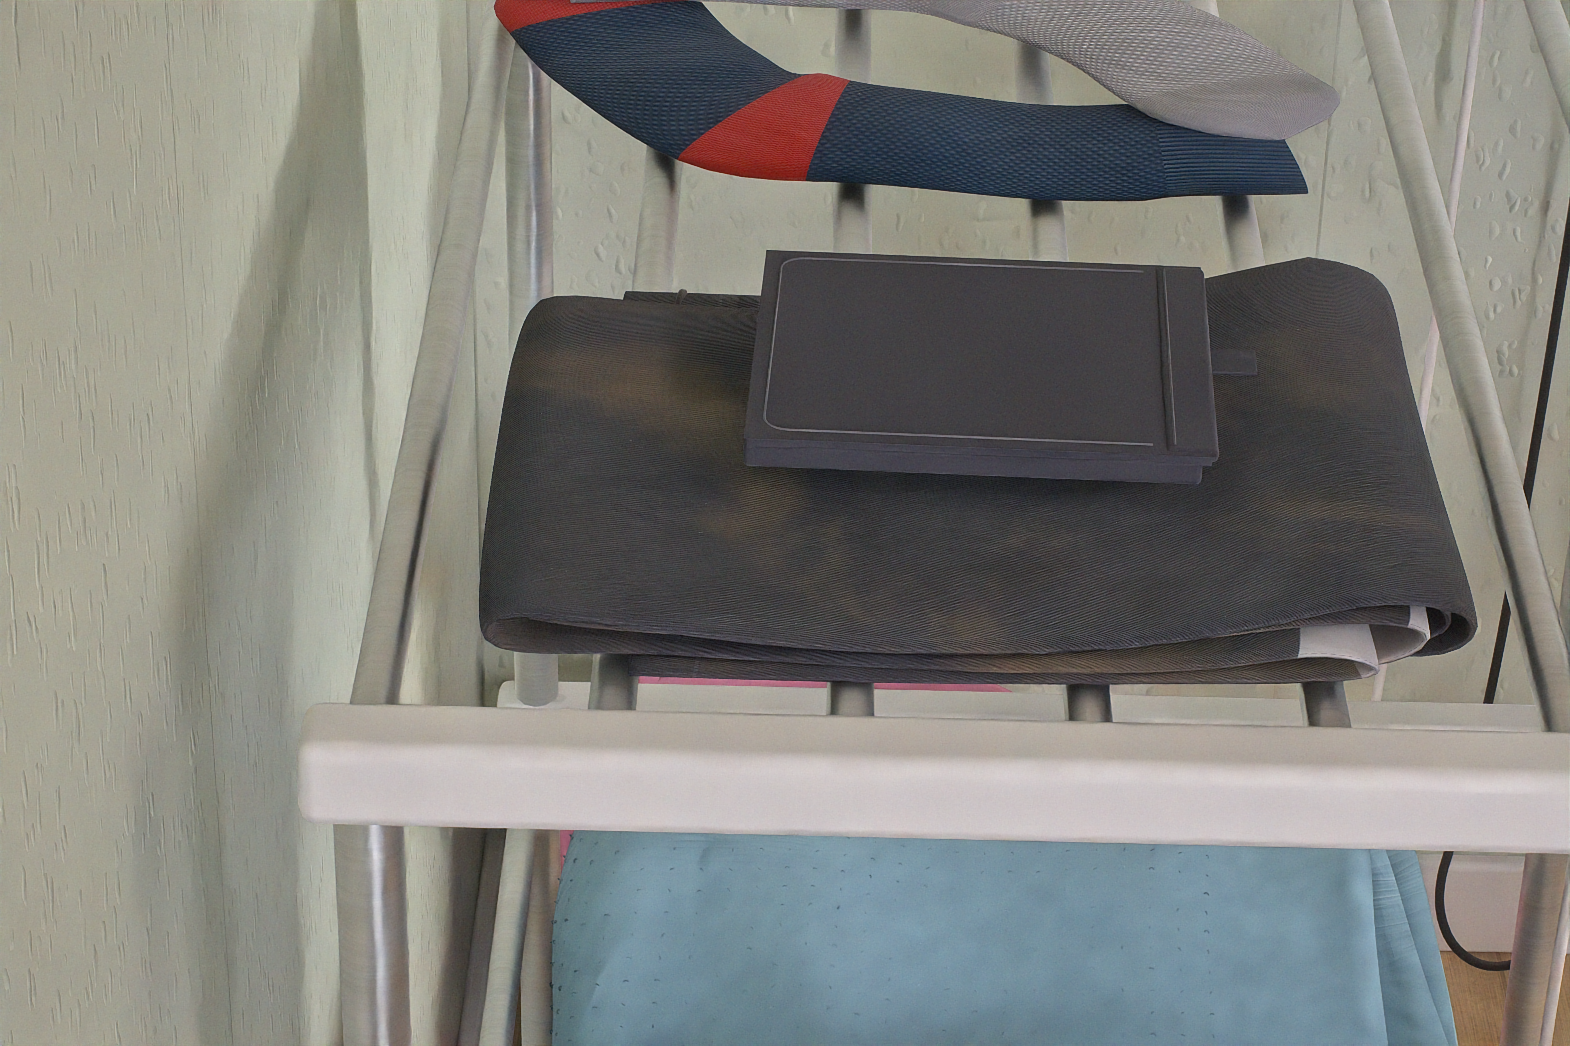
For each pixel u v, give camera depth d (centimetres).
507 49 168.3
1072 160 158.0
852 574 129.0
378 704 125.3
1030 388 132.6
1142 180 156.3
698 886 187.9
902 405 131.4
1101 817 123.8
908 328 136.0
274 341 162.5
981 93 250.4
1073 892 188.4
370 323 198.1
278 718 166.6
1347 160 252.4
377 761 123.2
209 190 143.9
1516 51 248.4
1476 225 254.5
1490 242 255.1
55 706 116.5
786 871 188.2
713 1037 179.1
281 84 162.7
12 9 107.8
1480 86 249.6
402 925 127.7
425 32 222.5
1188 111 159.7
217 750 149.3
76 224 118.0
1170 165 157.1
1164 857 190.7
